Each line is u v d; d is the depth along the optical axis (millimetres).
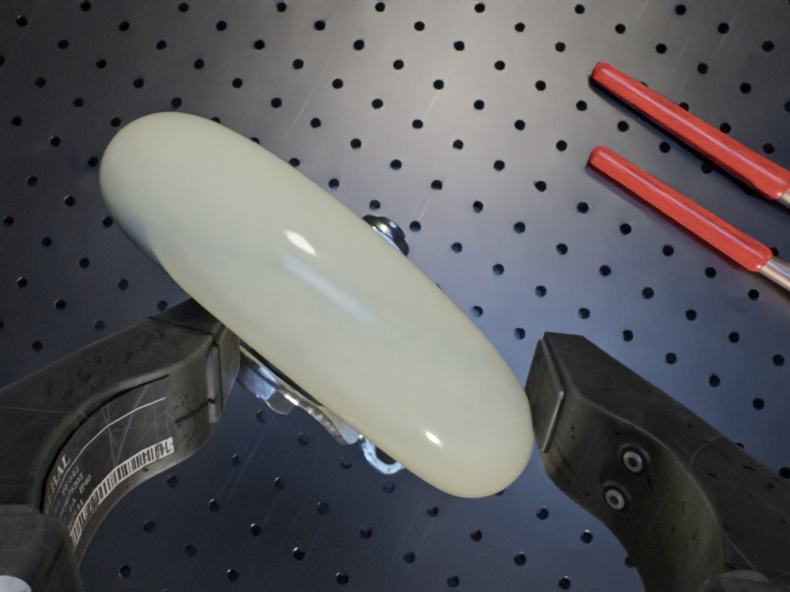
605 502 102
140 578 289
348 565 288
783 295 298
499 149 309
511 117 311
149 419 96
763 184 292
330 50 317
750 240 287
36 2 322
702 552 79
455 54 315
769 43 314
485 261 303
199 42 319
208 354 104
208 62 317
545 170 307
